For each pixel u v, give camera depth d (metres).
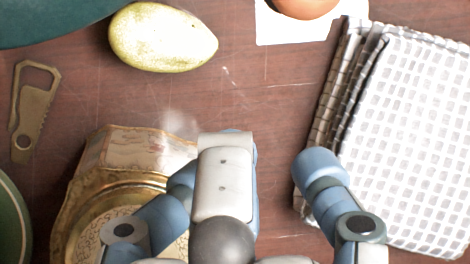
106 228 0.270
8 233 0.541
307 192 0.300
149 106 0.541
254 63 0.542
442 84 0.503
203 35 0.496
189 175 0.299
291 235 0.586
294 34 0.540
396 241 0.528
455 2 0.550
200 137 0.244
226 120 0.552
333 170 0.300
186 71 0.537
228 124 0.553
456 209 0.522
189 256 0.198
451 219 0.524
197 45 0.490
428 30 0.554
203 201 0.209
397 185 0.512
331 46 0.547
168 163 0.466
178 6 0.523
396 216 0.517
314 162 0.305
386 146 0.501
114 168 0.430
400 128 0.502
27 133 0.529
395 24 0.549
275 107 0.554
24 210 0.531
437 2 0.548
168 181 0.305
